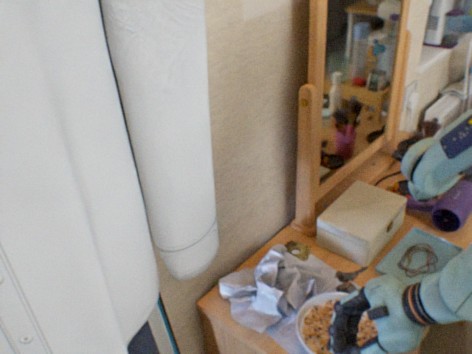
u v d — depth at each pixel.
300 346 0.916
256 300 0.968
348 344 0.774
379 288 0.701
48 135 0.418
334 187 1.313
